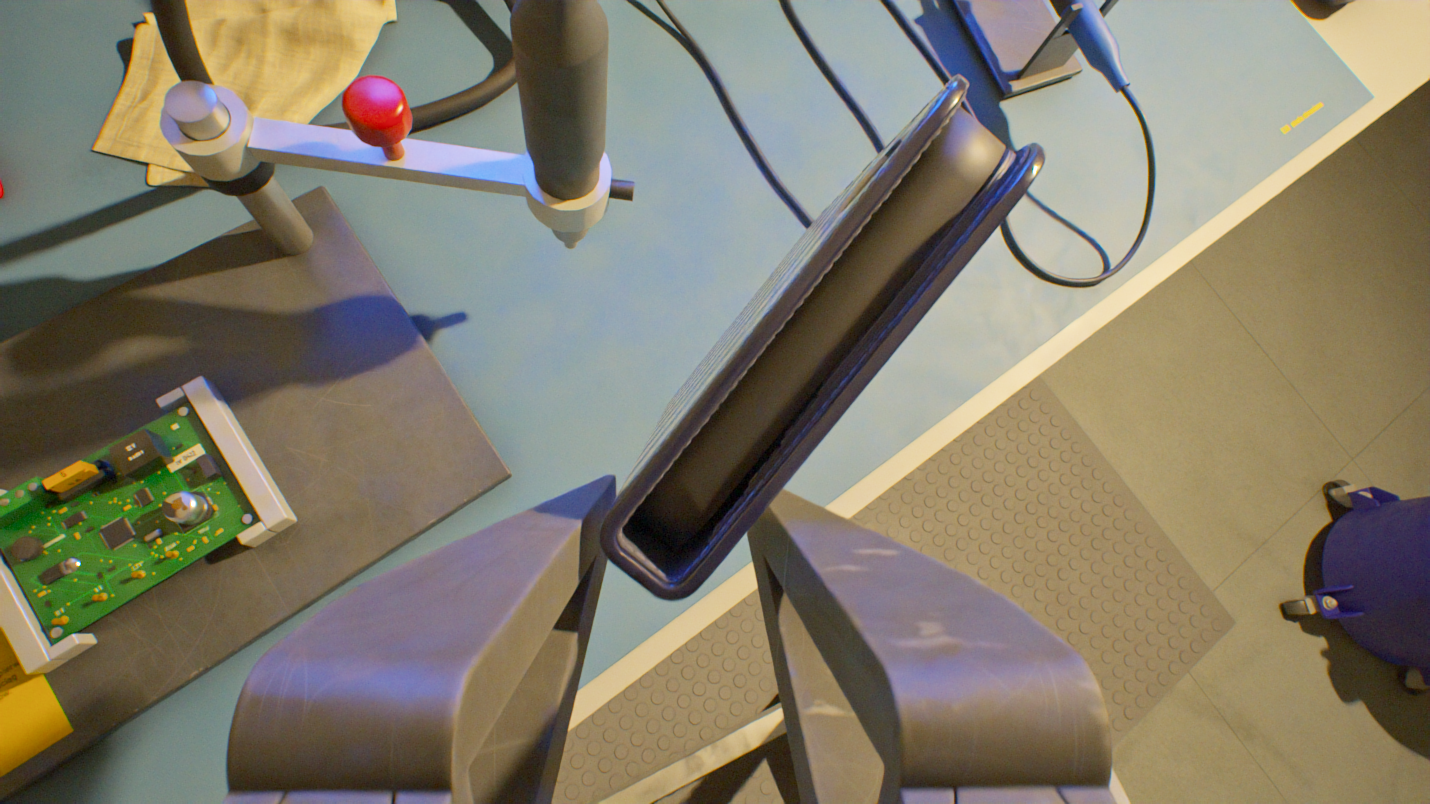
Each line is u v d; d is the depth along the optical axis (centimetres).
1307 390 166.8
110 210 48.7
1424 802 147.4
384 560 45.9
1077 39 55.7
